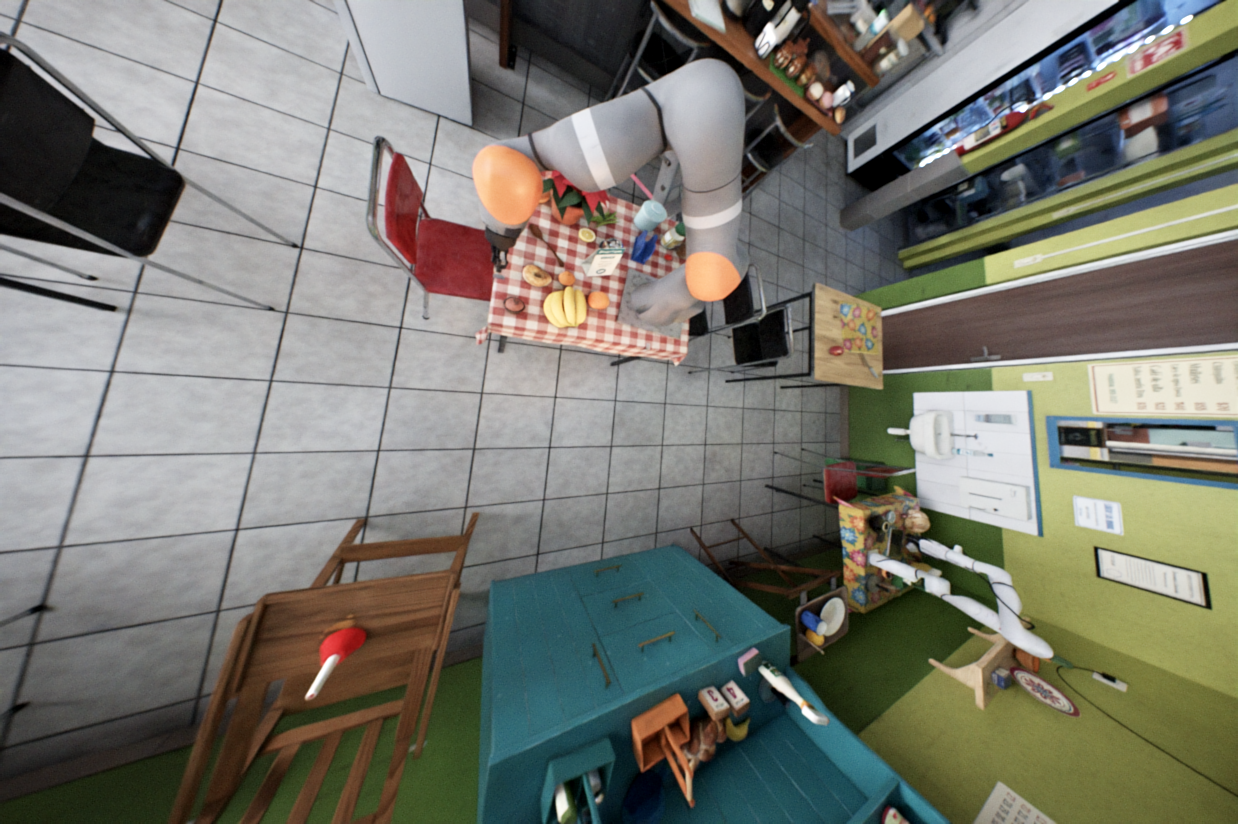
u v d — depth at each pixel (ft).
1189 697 4.458
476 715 3.724
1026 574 6.306
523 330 3.163
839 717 3.912
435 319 4.843
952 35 8.589
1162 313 5.482
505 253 2.435
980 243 11.054
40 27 3.304
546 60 6.041
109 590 3.260
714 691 3.330
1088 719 4.046
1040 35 7.259
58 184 2.088
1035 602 6.164
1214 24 5.255
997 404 6.944
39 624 3.055
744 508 7.717
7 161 1.852
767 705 3.784
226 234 3.843
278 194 4.093
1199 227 5.154
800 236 9.692
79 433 3.241
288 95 4.209
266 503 3.843
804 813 2.921
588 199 2.689
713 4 4.657
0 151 1.815
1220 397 4.834
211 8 3.920
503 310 3.047
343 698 2.752
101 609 3.229
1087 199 9.076
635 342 3.742
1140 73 5.840
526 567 5.218
